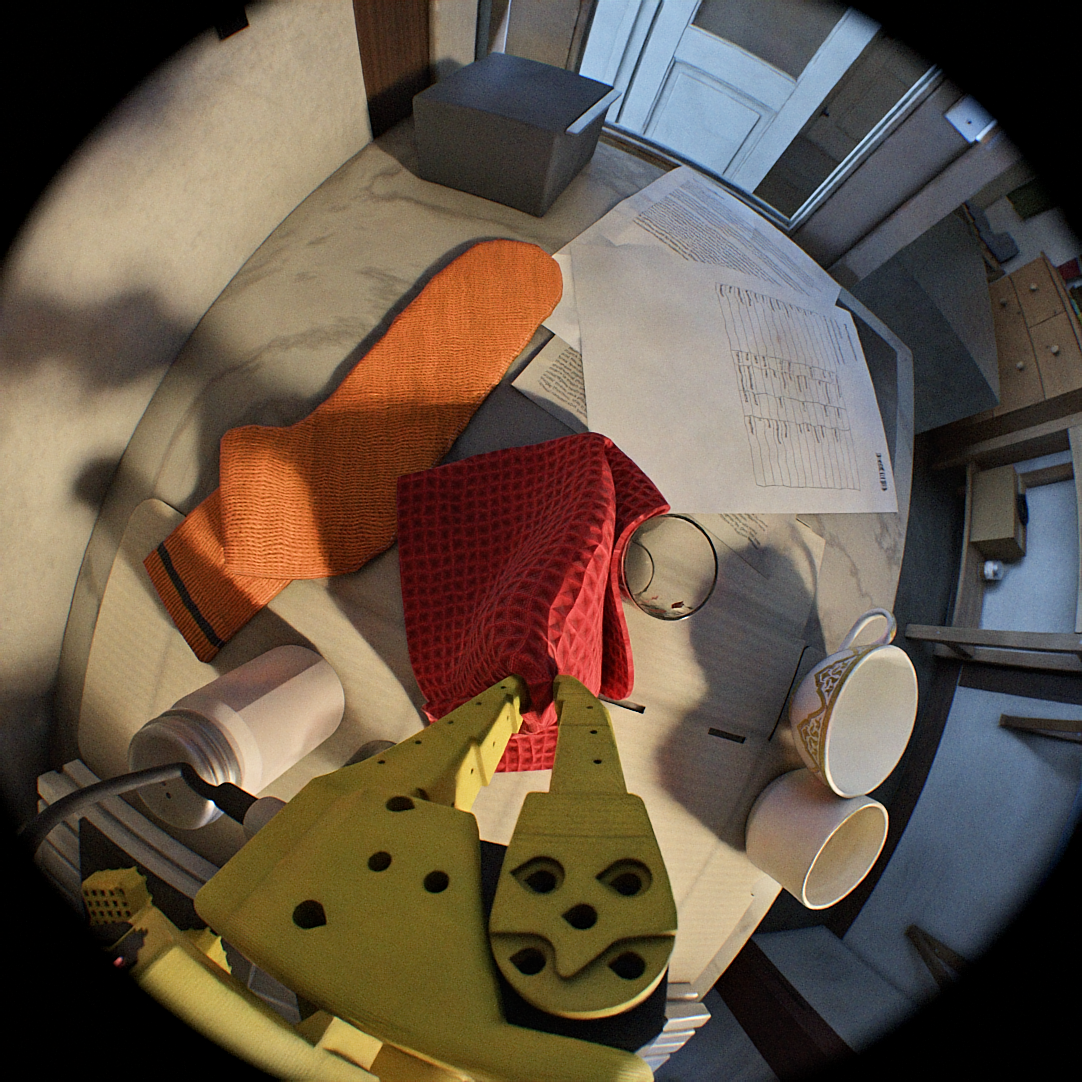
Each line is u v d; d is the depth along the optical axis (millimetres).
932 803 942
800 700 200
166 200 115
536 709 101
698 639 222
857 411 273
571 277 237
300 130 163
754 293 262
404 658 192
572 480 184
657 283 248
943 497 1341
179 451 182
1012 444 912
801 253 291
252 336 197
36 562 122
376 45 148
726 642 225
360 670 187
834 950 829
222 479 158
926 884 753
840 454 263
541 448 208
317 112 162
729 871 209
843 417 268
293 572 168
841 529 256
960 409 791
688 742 214
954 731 1014
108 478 167
